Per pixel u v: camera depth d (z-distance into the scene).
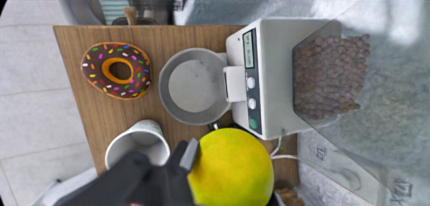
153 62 0.306
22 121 0.865
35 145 0.900
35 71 0.852
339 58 0.212
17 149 0.876
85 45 0.267
